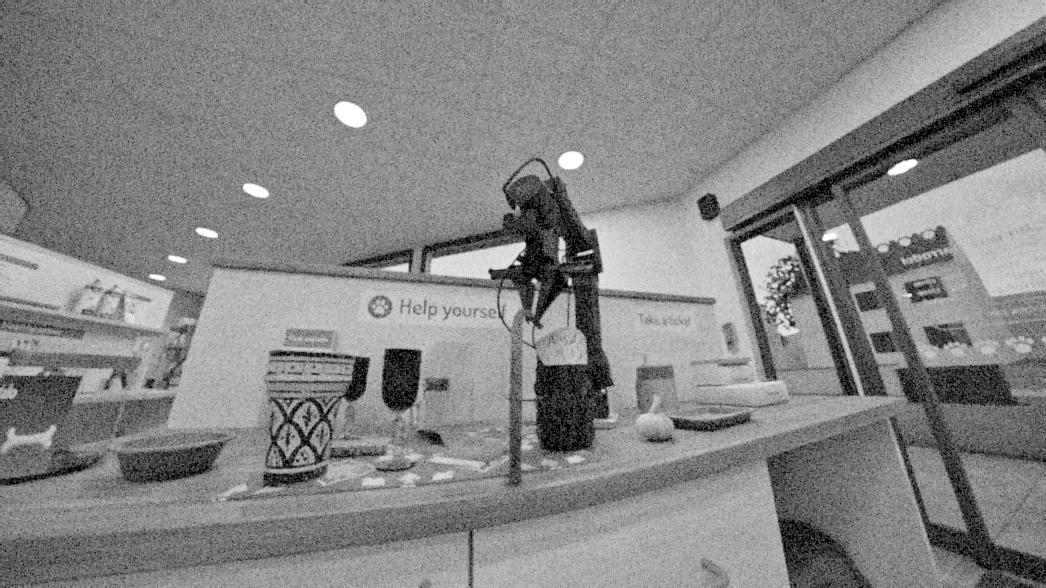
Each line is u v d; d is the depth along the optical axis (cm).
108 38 125.5
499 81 171.5
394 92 174.3
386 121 195.7
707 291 255.7
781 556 34.5
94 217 278.2
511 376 24.1
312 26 133.2
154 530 16.3
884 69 142.0
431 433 43.0
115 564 15.1
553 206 43.9
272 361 26.3
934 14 123.0
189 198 260.2
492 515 23.7
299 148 212.5
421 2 127.7
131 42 128.8
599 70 165.4
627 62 160.2
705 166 249.6
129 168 214.2
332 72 157.7
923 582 48.4
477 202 301.8
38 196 237.0
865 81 150.3
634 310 93.9
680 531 31.0
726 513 33.8
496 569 24.1
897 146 132.9
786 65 157.3
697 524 32.0
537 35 145.5
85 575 14.5
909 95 132.7
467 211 317.8
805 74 162.0
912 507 51.5
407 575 21.8
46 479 22.1
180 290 547.9
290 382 25.5
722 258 242.8
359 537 20.1
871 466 58.6
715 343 102.4
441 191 280.4
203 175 231.1
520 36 145.8
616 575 27.2
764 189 196.4
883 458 56.9
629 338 89.8
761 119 197.1
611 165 250.4
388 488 25.1
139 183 232.9
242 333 56.4
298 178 246.2
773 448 37.2
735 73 164.1
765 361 208.9
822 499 66.4
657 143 224.0
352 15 130.4
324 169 238.0
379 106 183.3
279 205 283.8
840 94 162.2
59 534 14.6
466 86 173.8
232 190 254.2
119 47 130.1
